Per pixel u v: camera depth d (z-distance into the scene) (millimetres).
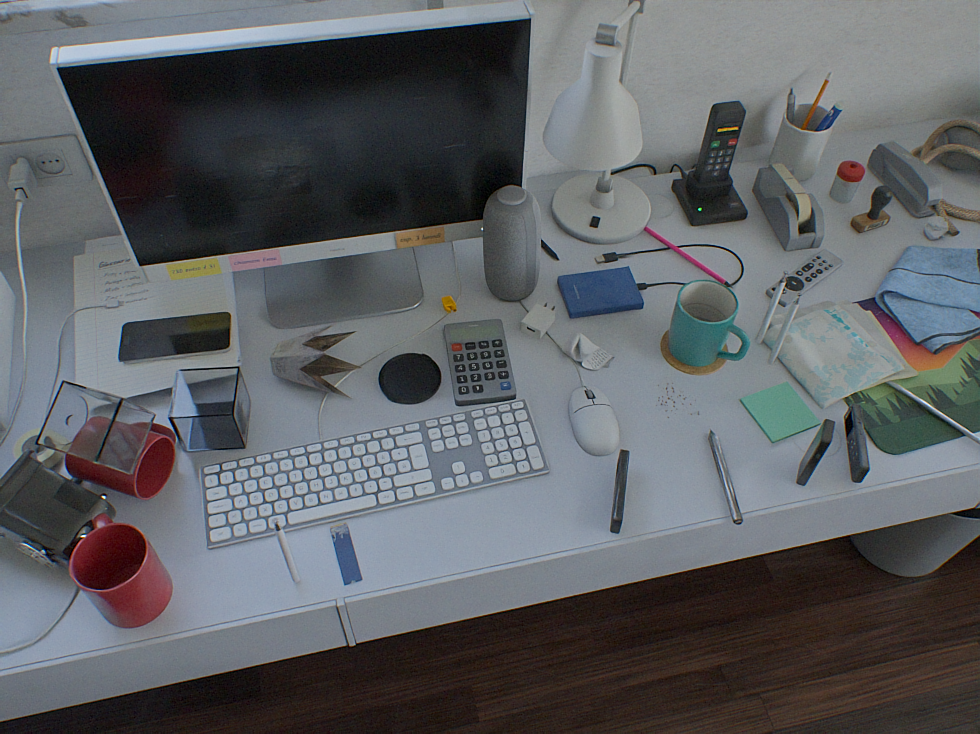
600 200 1377
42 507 994
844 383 1175
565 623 1766
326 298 1277
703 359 1191
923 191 1387
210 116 1030
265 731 1628
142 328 1208
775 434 1136
